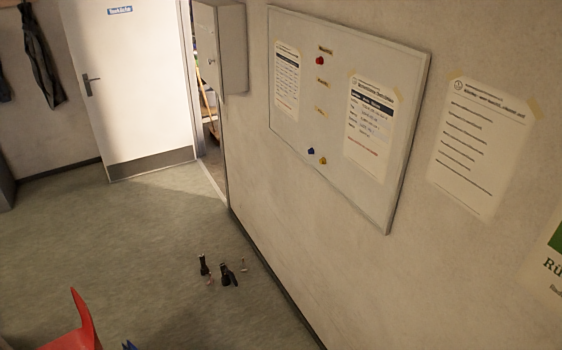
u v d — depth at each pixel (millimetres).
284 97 1422
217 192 3094
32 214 2809
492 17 594
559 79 520
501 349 778
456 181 790
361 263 1283
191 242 2591
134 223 2750
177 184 3191
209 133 4001
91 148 3407
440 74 746
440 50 726
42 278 2247
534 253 645
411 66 796
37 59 2635
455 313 901
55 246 2509
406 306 1100
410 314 1090
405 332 1141
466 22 646
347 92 1048
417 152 882
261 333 1984
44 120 3018
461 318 884
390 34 842
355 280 1358
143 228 2705
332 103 1135
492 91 643
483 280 788
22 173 3146
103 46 2542
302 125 1359
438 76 753
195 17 1739
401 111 871
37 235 2599
